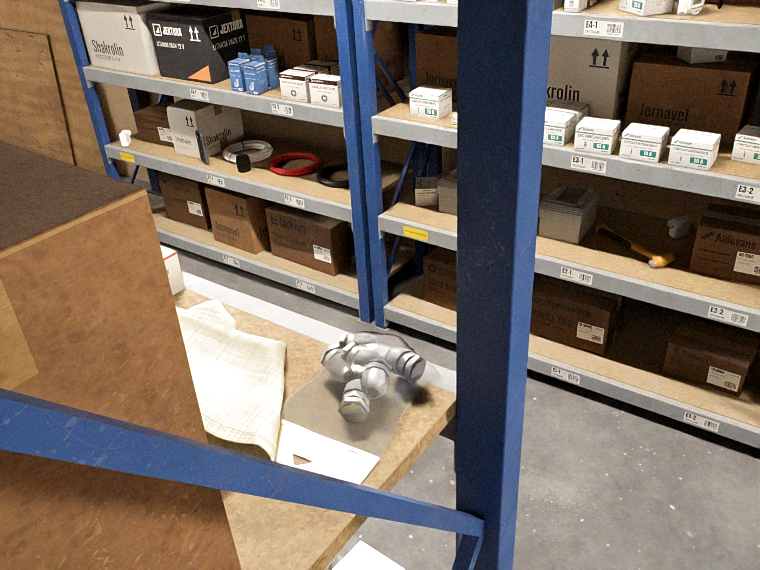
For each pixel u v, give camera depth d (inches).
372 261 114.25
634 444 94.73
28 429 9.27
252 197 130.76
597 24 76.75
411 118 99.04
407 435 23.50
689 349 95.84
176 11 121.03
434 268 113.80
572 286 105.62
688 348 95.94
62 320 11.99
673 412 94.63
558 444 95.49
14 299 11.21
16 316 11.31
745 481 88.35
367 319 121.69
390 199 137.37
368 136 102.52
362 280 117.76
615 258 94.13
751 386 96.25
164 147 140.43
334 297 124.00
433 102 96.81
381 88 107.35
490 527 26.98
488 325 22.20
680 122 86.55
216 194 134.33
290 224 127.72
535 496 88.16
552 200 97.82
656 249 95.56
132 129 175.43
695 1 73.27
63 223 11.59
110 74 130.96
